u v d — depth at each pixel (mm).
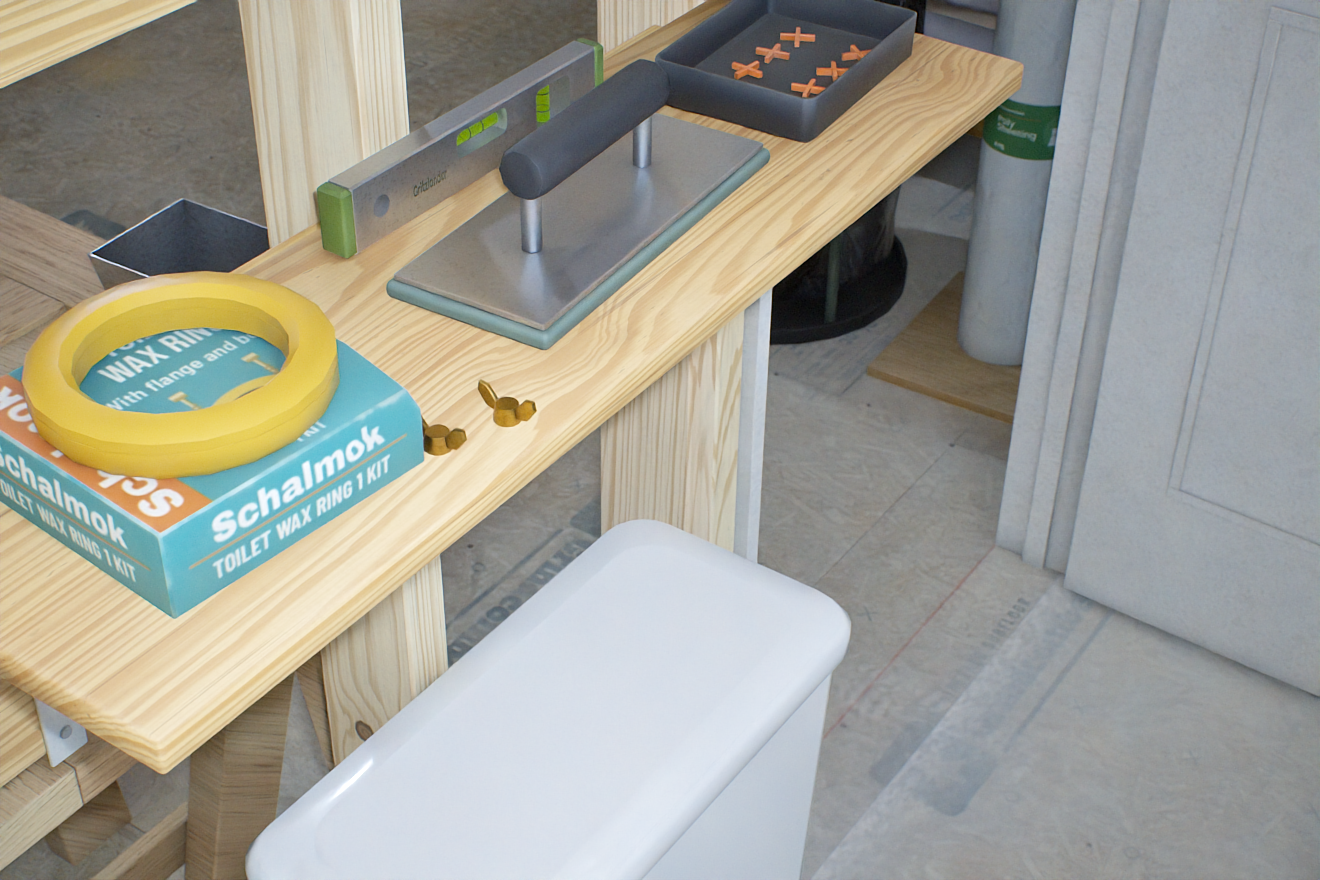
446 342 946
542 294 957
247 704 762
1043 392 2448
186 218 1636
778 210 1056
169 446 769
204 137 3568
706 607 1331
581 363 933
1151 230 2193
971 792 2252
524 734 1230
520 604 2514
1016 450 2520
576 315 953
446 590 2536
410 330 955
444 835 1160
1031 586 2555
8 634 771
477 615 2497
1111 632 2483
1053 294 2365
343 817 1171
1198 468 2314
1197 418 2280
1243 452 2264
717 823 1266
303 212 1108
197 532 767
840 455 2787
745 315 1510
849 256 3017
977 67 1206
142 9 881
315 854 1147
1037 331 2407
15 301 1655
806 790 1399
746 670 1280
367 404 828
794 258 1034
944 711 2361
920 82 1188
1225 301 2180
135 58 3839
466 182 1071
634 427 1534
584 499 2697
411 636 1265
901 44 1191
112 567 793
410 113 3656
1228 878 2152
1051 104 2674
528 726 1235
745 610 1329
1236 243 2137
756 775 1294
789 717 1284
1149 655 2448
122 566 786
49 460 790
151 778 2258
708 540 1599
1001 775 2274
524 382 919
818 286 3027
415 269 975
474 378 921
